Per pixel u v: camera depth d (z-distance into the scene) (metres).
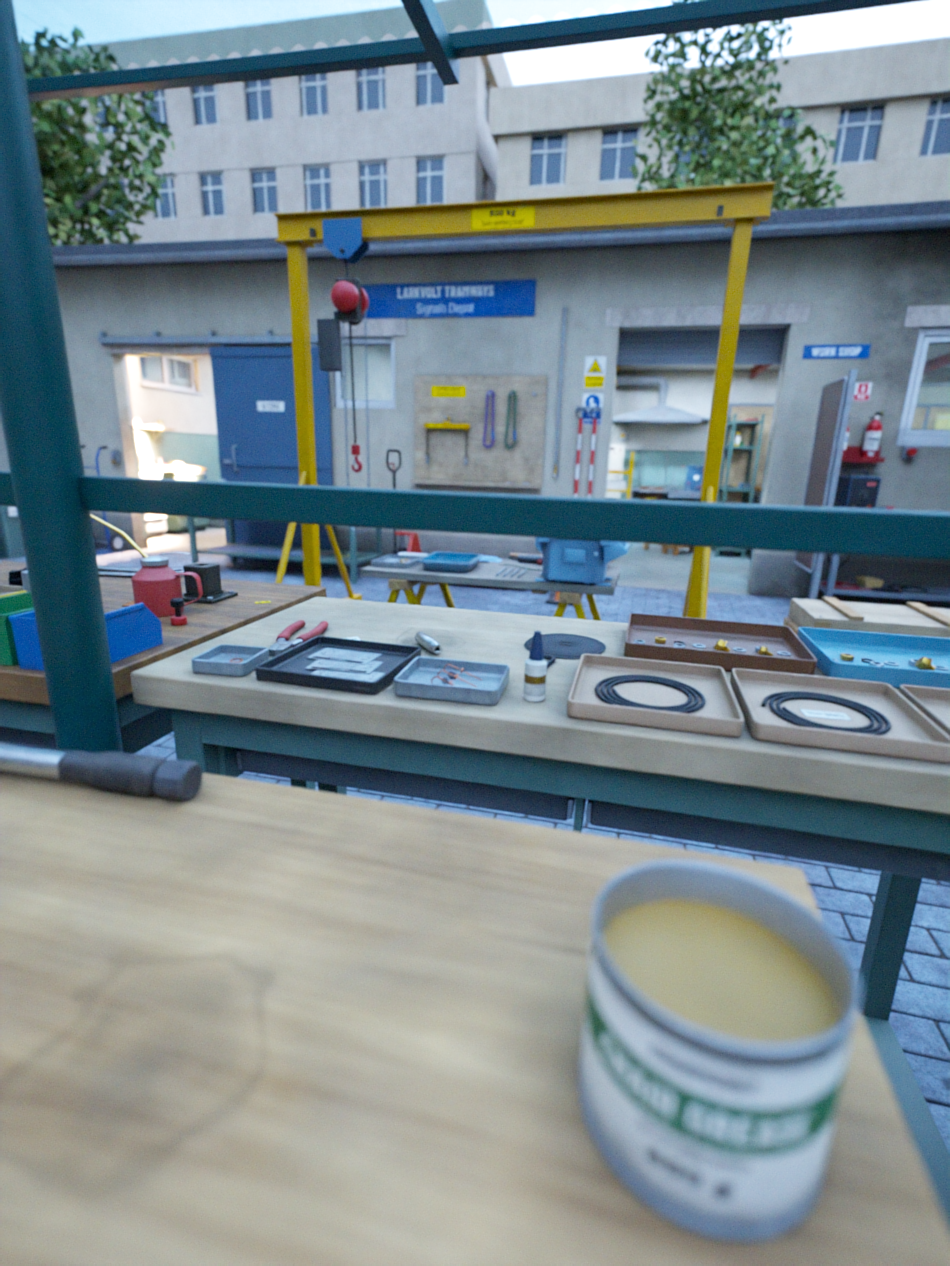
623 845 0.515
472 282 5.682
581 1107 0.307
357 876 0.467
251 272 6.134
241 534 6.834
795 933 0.311
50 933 0.406
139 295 6.462
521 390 5.804
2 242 0.638
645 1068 0.256
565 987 0.375
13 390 0.672
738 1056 0.235
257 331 6.268
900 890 1.075
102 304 6.582
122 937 0.404
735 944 0.313
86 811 0.541
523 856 0.497
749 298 5.223
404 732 0.746
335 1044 0.335
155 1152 0.283
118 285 6.488
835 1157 0.290
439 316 5.821
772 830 0.755
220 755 0.895
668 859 0.499
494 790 0.831
